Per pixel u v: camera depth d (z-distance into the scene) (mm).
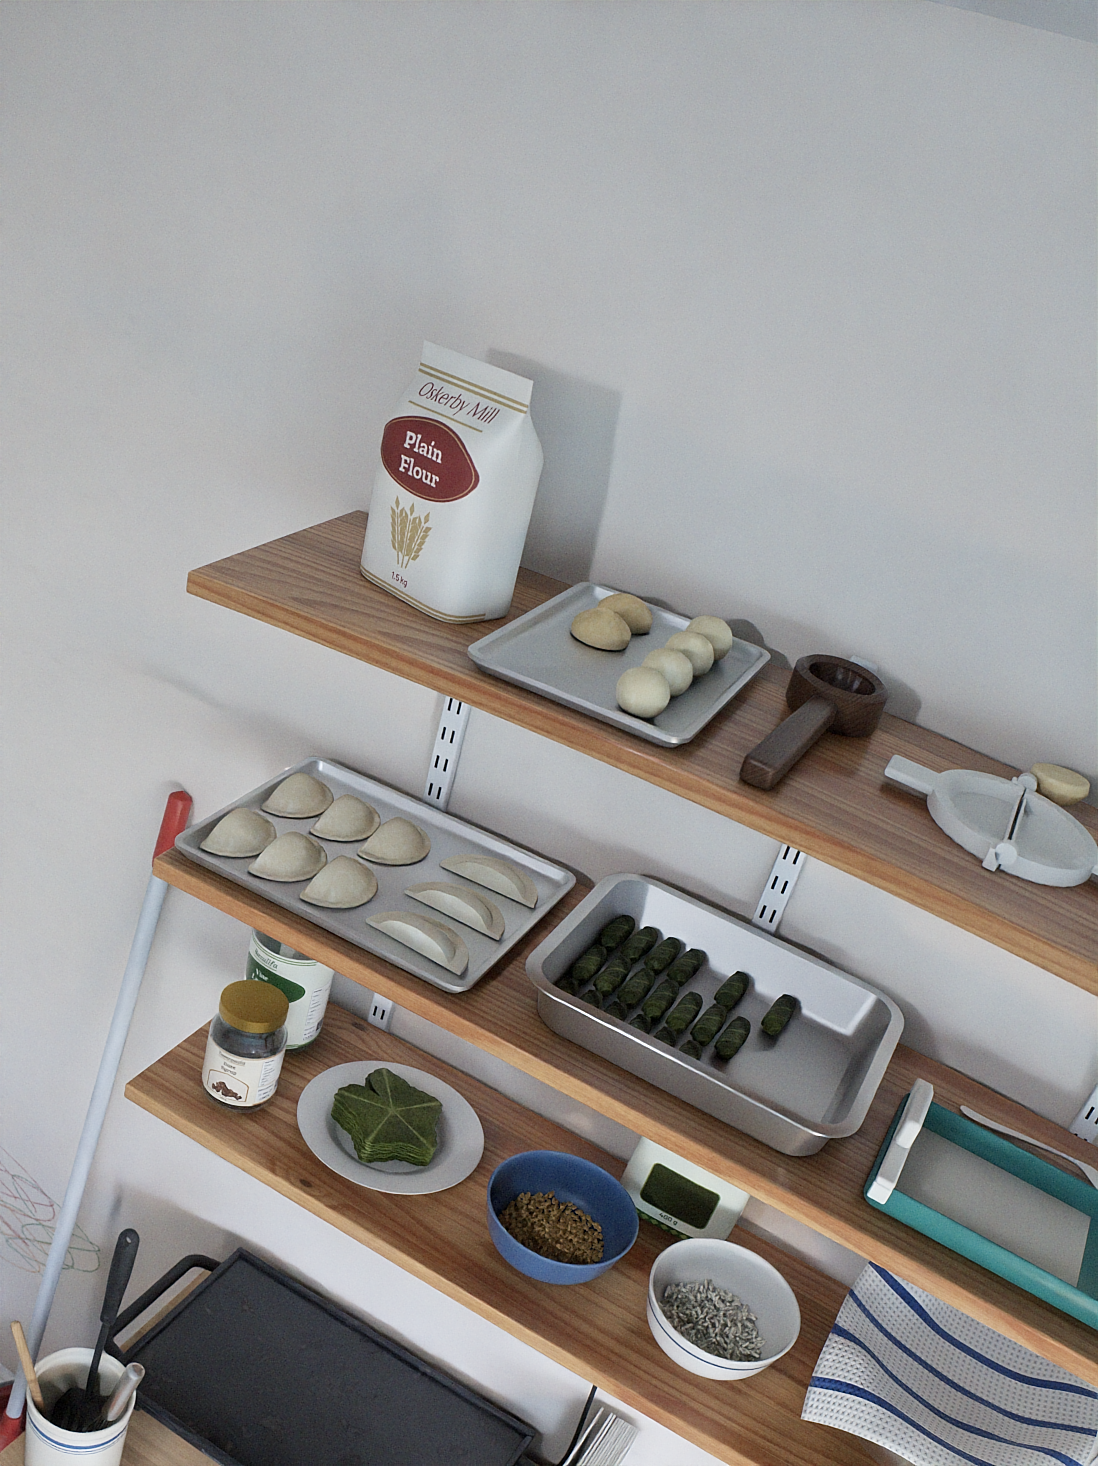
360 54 1062
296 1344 1710
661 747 902
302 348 1244
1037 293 794
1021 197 770
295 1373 1673
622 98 937
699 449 1033
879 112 811
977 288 824
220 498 1385
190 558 1445
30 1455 1562
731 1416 1101
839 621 1013
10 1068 2065
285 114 1138
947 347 859
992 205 788
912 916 1066
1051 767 897
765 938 1130
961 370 859
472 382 988
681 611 1107
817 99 837
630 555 1117
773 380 965
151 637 1530
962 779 881
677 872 1213
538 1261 1172
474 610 1041
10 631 1676
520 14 955
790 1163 971
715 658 1022
